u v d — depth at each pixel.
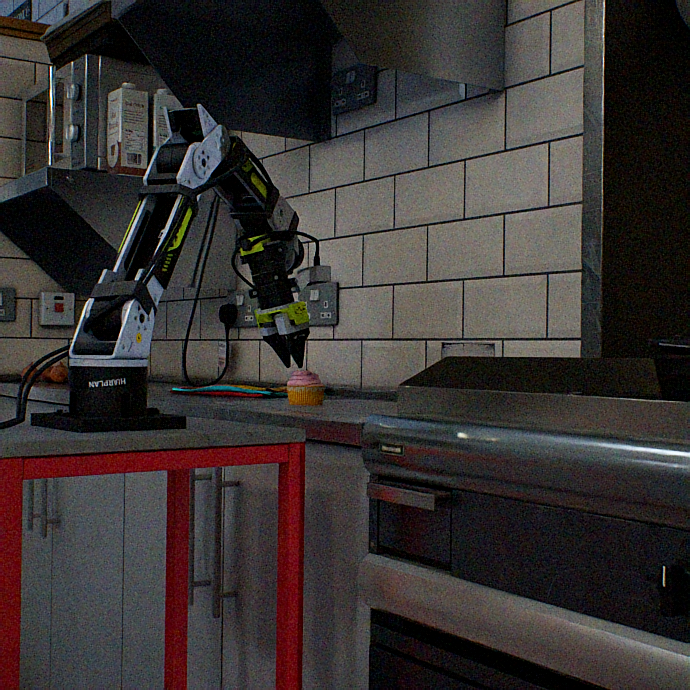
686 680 0.921
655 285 1.648
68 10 3.526
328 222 2.200
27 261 2.795
